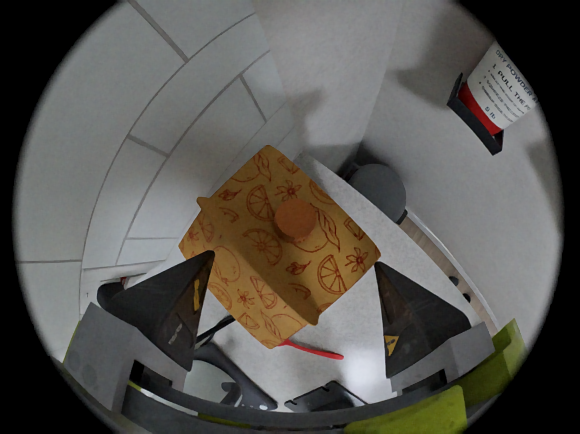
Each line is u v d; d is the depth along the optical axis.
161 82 0.071
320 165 0.308
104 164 0.072
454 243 0.826
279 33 0.104
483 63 0.091
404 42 0.234
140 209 0.121
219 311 0.319
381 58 0.285
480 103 0.146
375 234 0.287
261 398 0.274
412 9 0.131
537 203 0.163
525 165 0.166
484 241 0.538
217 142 0.150
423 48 0.212
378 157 0.835
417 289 0.070
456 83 0.189
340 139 0.498
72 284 0.074
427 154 0.533
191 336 0.065
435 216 0.819
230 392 0.207
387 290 0.079
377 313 0.276
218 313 0.319
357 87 0.315
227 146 0.165
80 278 0.082
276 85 0.152
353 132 0.569
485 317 0.881
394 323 0.066
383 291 0.084
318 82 0.206
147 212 0.130
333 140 0.449
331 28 0.131
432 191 0.682
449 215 0.691
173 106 0.091
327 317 0.289
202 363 0.285
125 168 0.088
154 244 0.161
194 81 0.089
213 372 0.269
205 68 0.087
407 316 0.059
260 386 0.296
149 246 0.155
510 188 0.261
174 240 0.188
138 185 0.106
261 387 0.295
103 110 0.051
